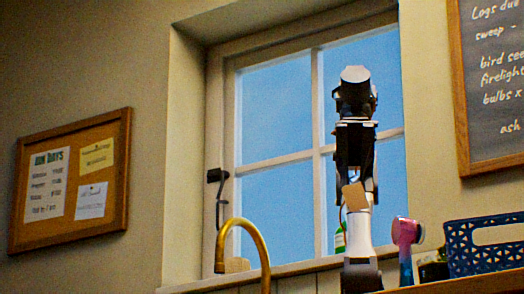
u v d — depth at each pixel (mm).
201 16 3178
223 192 3155
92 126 3234
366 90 2201
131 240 3029
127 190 3083
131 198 3078
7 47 3569
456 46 2653
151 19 3261
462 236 1931
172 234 3010
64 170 3237
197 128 3218
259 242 2683
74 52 3393
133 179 3096
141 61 3227
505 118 2533
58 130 3292
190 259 3056
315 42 3151
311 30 3156
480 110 2574
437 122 2636
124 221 3044
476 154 2543
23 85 3469
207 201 3154
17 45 3546
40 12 3537
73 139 3260
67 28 3445
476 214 2506
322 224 2957
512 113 2528
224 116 3243
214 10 3148
